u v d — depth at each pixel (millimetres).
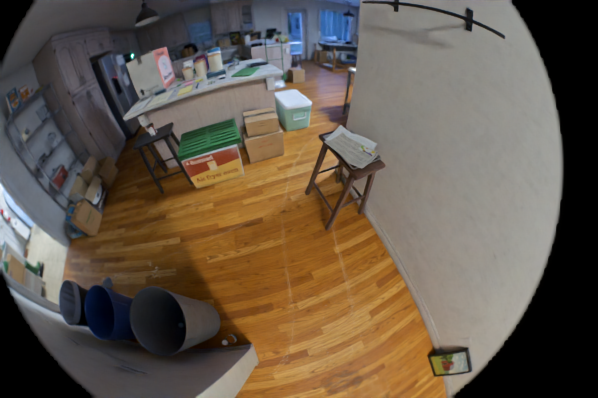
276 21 4481
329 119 2423
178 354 503
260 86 1622
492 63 162
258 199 1536
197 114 1615
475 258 335
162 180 1801
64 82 897
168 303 716
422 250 718
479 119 314
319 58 5191
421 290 680
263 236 1280
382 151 983
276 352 661
